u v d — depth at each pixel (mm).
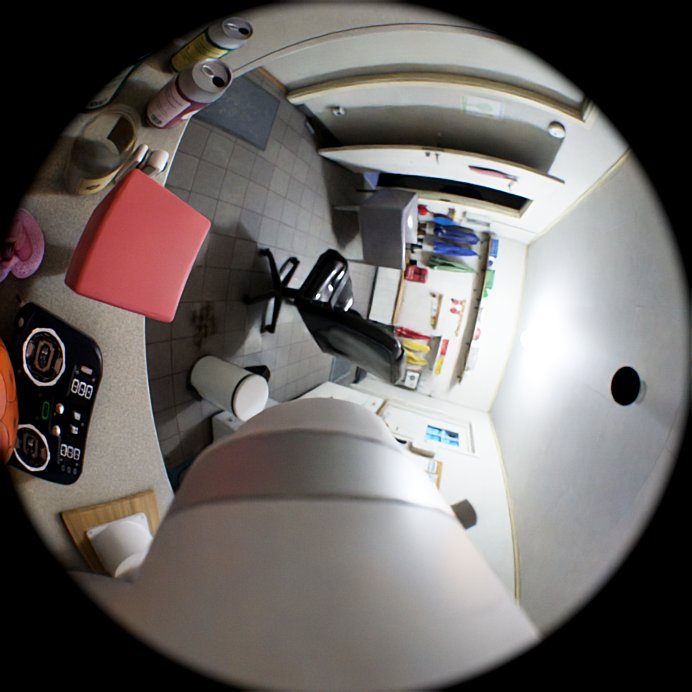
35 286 99
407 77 777
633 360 649
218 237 1221
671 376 301
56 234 106
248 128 1020
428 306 3986
